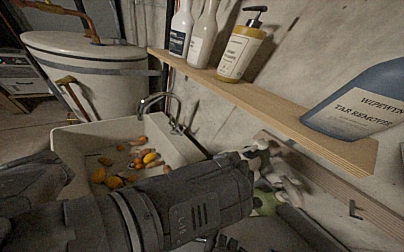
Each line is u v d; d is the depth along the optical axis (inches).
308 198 16.25
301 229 17.38
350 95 7.43
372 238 12.78
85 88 25.91
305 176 14.79
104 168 30.41
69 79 23.24
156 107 47.24
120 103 31.33
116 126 32.81
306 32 11.10
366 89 6.91
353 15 9.05
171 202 3.40
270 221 18.47
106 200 2.94
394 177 10.29
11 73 52.31
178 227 3.26
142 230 2.61
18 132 55.96
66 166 10.54
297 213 16.95
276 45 13.05
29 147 51.75
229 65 12.92
